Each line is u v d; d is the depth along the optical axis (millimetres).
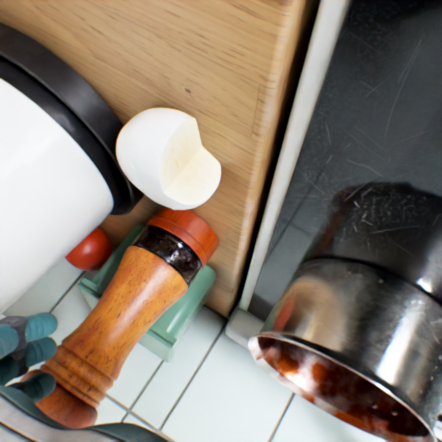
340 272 288
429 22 147
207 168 272
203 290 424
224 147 261
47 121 282
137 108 281
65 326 533
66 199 297
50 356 248
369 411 344
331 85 189
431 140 183
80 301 548
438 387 264
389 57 165
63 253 329
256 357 351
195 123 256
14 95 277
